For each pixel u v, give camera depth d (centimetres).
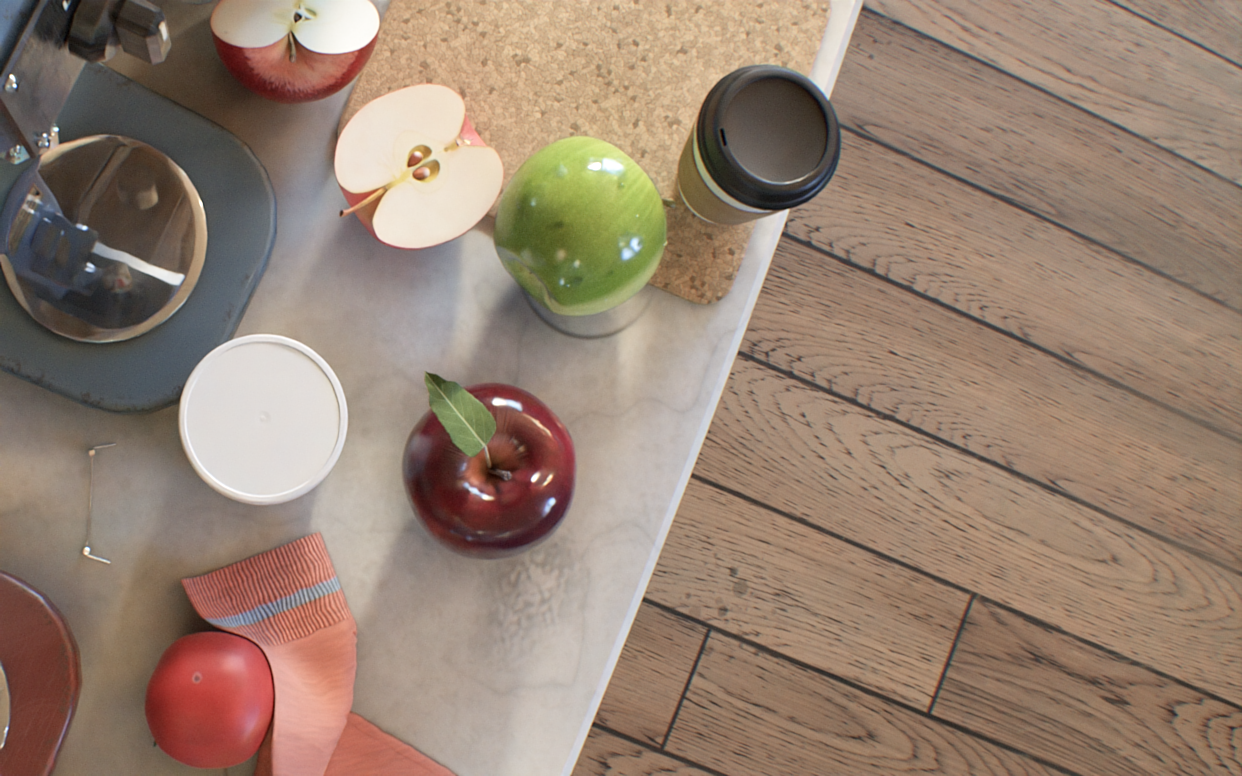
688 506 176.2
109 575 84.0
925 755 173.6
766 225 85.8
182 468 84.5
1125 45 181.5
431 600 83.9
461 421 76.5
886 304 178.4
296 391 76.5
